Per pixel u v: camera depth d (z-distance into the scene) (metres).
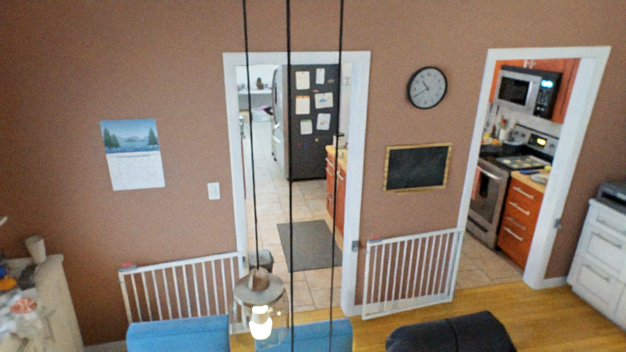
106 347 2.834
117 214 2.494
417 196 2.928
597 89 2.882
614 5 2.678
